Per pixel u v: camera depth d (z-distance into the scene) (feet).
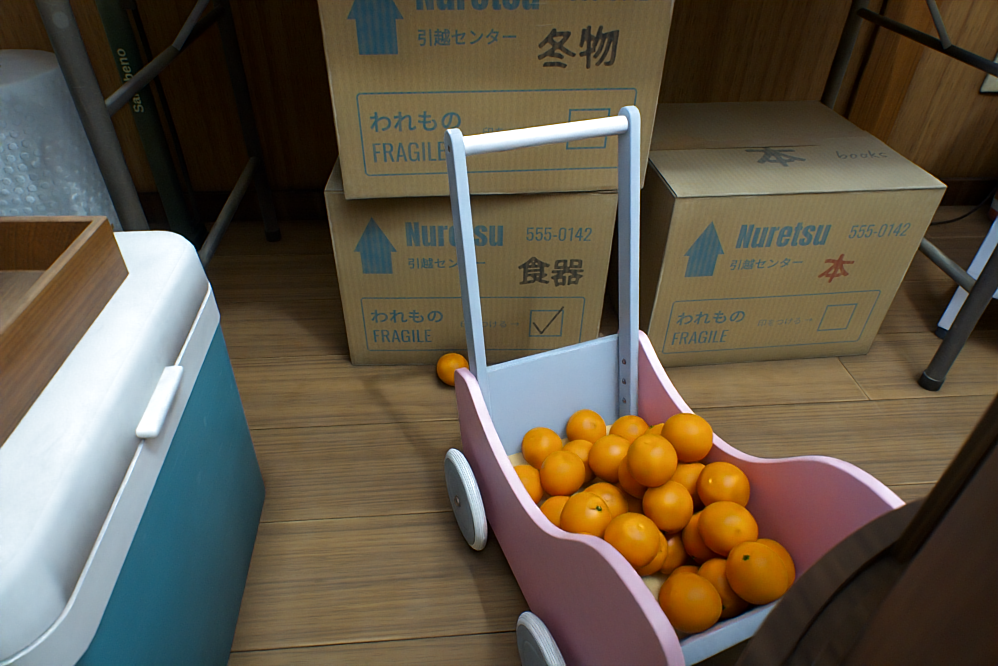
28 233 1.715
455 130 1.978
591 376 2.615
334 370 3.351
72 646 1.267
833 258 3.096
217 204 4.482
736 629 1.428
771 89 4.369
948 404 3.246
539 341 3.319
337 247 2.942
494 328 3.258
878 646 0.624
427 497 2.730
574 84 2.507
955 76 4.424
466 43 2.366
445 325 3.235
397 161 2.610
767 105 3.740
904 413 3.188
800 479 1.852
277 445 2.941
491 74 2.445
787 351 3.448
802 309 3.274
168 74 3.985
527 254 3.001
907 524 1.011
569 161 2.702
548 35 2.384
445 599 2.370
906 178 2.973
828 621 0.911
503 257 3.007
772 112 3.642
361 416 3.094
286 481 2.781
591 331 3.292
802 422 3.125
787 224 2.947
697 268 3.040
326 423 3.053
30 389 1.408
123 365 1.548
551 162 2.695
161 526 1.677
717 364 3.452
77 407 1.415
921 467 2.916
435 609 2.339
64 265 1.534
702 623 1.752
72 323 1.562
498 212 2.862
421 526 2.615
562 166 2.712
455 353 3.233
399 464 2.868
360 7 2.251
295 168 4.423
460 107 2.507
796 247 3.032
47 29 1.978
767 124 3.486
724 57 4.212
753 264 3.063
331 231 2.892
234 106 4.136
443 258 2.996
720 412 3.168
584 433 2.513
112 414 1.460
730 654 2.233
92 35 3.817
